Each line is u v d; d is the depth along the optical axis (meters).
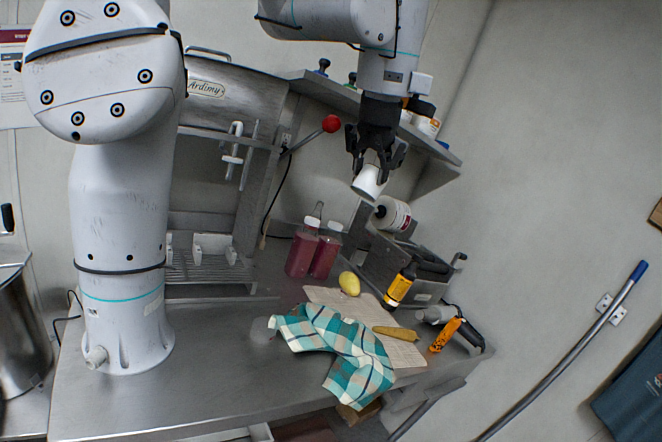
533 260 0.705
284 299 0.638
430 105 0.353
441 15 0.499
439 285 0.818
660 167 0.276
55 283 0.721
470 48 0.613
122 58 0.101
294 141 0.761
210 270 0.555
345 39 0.229
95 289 0.277
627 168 0.360
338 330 0.528
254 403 0.399
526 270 0.733
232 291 0.578
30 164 0.453
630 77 0.243
